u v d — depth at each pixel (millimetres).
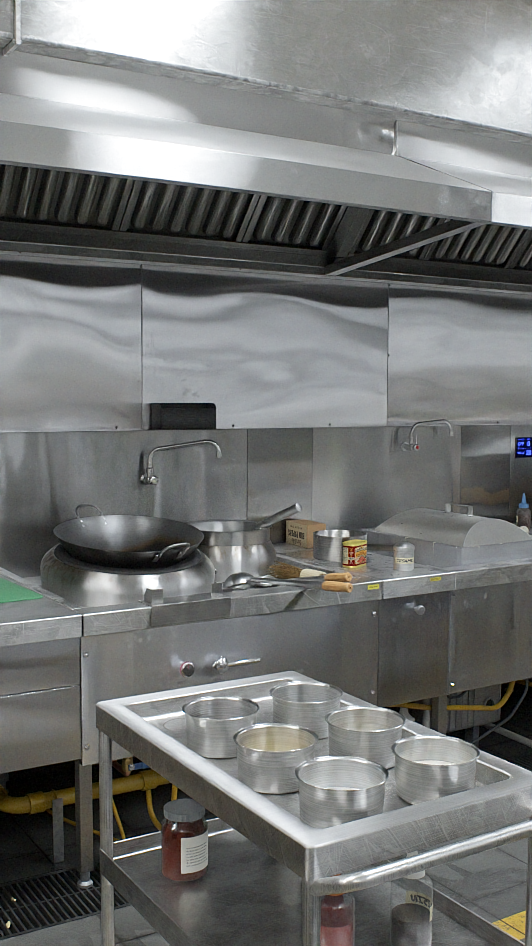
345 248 4036
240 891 1831
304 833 1350
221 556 3390
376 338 4334
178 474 3753
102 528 3380
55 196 3371
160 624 2802
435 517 3916
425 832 1409
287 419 4126
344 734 1672
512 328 4746
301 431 4026
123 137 2622
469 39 3727
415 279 4316
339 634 3158
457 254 4358
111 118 2926
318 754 1749
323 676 3136
